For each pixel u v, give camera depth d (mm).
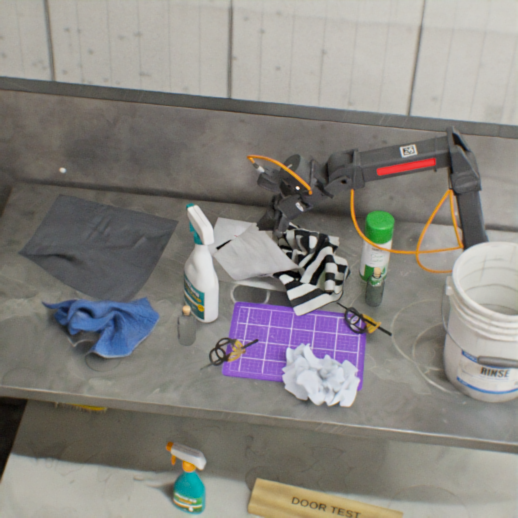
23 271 2912
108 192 3121
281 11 2723
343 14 2710
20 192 3112
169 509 3190
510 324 2488
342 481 3267
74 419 3389
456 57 2750
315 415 2628
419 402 2662
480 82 2787
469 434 2604
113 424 3380
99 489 3228
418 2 2668
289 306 2855
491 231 3056
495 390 2637
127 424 3382
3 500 3196
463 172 2592
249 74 2847
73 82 2923
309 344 2698
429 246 3012
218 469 3283
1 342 2752
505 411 2651
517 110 2826
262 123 2937
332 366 2701
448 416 2637
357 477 3277
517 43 2707
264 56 2808
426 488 3259
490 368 2591
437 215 3065
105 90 2925
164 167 3066
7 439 3684
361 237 3028
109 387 2668
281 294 2881
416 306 2866
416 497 3237
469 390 2662
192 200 3108
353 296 2883
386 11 2692
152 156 3046
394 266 2959
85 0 2765
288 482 3260
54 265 2926
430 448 3352
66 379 2680
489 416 2640
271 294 2880
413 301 2877
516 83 2777
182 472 3121
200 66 2848
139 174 3091
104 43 2837
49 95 2957
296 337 2782
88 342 2758
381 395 2673
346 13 2707
